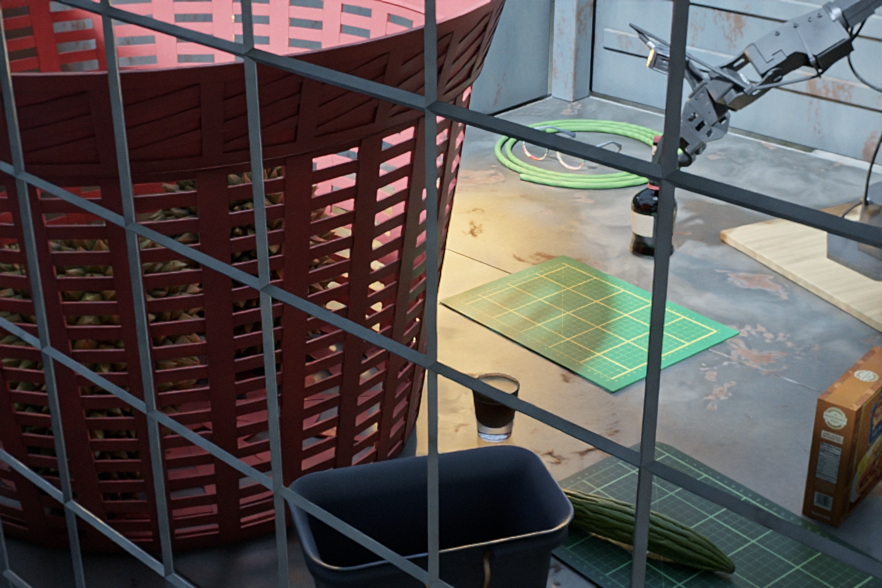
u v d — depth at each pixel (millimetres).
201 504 1199
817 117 2172
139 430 1138
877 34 2049
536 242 1864
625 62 2407
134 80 939
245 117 990
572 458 1366
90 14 1556
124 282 1053
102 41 1568
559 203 1995
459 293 1711
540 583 1060
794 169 2122
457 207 1982
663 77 2359
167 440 1150
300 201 1069
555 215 1953
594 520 1222
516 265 1795
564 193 2032
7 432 1156
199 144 994
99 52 1571
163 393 1123
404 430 1359
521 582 1053
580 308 1671
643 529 345
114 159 983
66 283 1054
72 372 1102
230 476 1189
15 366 1207
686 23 288
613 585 1175
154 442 518
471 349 1580
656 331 320
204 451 1372
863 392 1230
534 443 1392
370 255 1153
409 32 1031
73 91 942
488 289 1721
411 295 1249
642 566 350
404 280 1217
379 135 1092
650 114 2376
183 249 458
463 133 1275
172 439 1151
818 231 1862
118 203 1014
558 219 1939
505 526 1143
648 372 325
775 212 286
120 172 470
